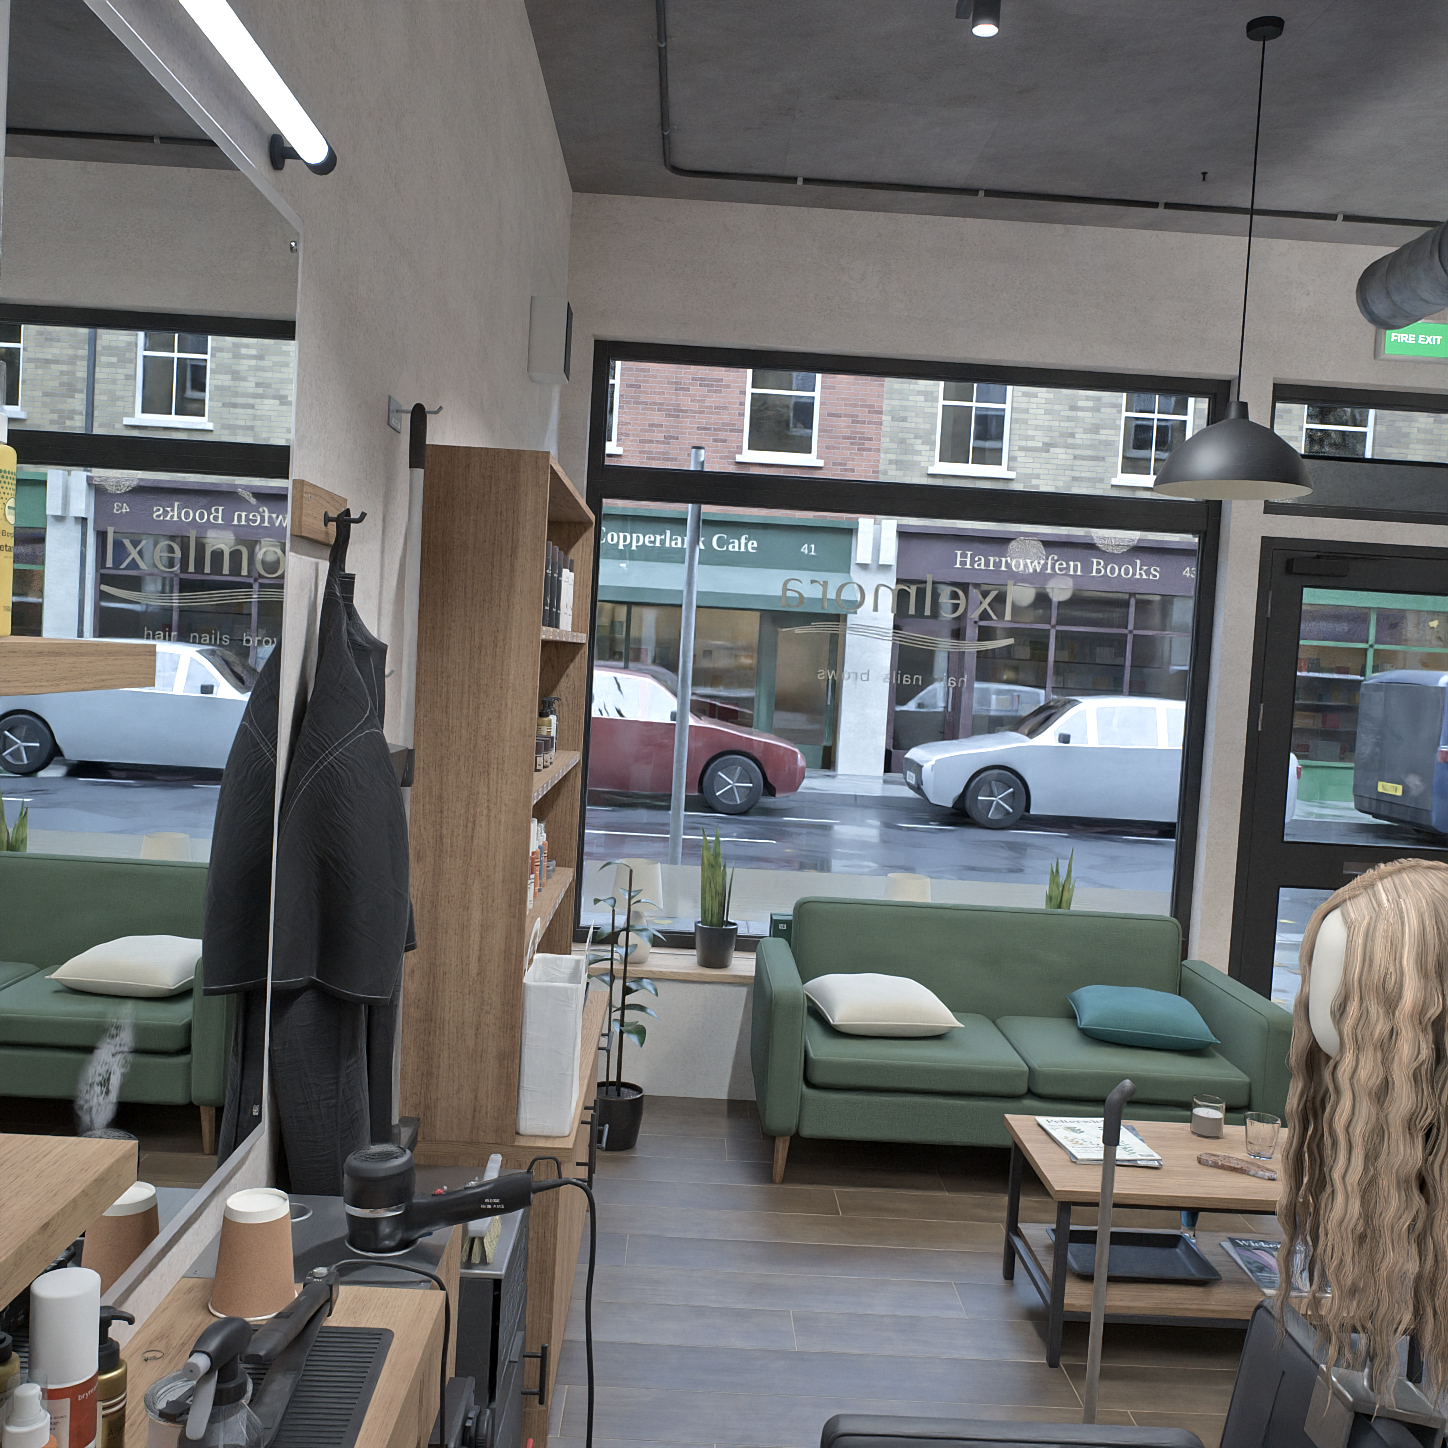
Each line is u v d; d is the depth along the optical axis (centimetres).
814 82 386.5
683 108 410.5
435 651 252.5
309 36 169.7
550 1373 261.7
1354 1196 128.6
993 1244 372.9
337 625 179.1
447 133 259.7
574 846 373.5
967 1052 409.3
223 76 141.2
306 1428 121.5
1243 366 499.7
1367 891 132.2
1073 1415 288.6
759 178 462.6
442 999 255.7
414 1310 144.9
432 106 244.8
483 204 304.8
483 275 310.4
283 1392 123.8
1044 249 496.2
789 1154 432.0
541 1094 261.8
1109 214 482.2
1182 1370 310.1
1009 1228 350.6
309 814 175.8
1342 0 322.3
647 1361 300.8
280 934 172.9
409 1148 242.9
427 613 252.1
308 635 185.1
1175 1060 412.4
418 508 228.5
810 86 389.4
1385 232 483.3
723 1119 461.1
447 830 254.2
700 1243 362.8
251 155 151.2
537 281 407.9
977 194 464.5
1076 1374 305.7
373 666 187.3
